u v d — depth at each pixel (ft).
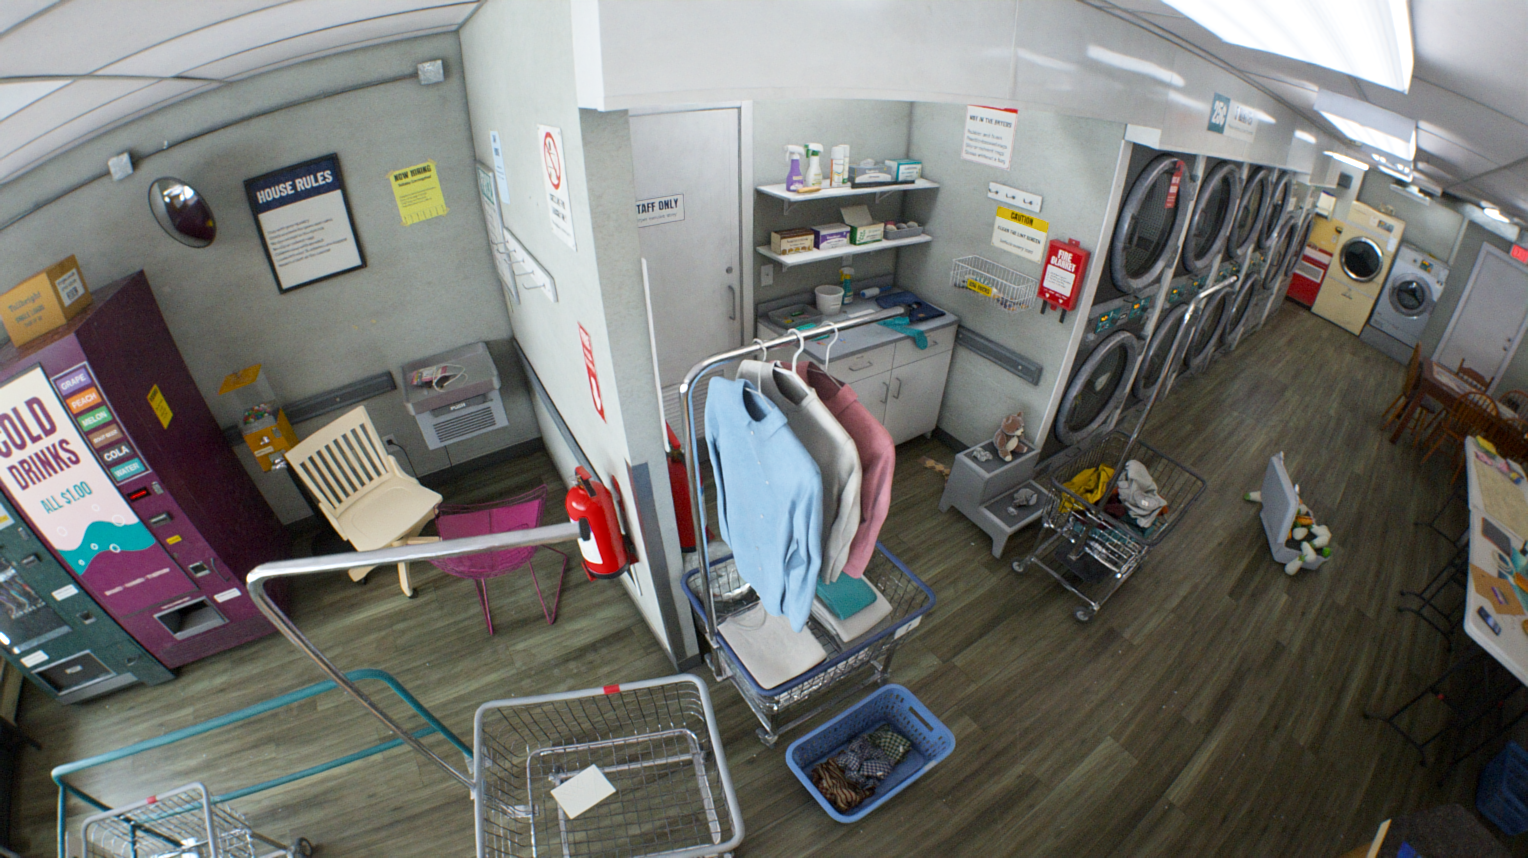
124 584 4.865
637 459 4.910
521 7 3.437
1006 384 9.676
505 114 4.901
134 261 5.097
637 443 4.814
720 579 7.255
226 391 6.298
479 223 8.238
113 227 4.636
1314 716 5.935
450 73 6.632
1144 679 6.996
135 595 5.031
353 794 5.314
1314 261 19.052
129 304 4.719
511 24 3.808
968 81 3.882
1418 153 5.967
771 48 2.989
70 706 4.748
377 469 9.399
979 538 9.455
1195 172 7.901
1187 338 11.592
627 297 4.012
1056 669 7.289
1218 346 14.704
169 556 5.235
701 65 2.850
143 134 4.319
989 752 6.335
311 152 6.104
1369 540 8.785
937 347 10.049
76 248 4.330
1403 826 2.320
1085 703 6.793
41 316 3.454
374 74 6.011
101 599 4.656
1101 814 5.446
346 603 7.825
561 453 9.180
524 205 5.292
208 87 4.437
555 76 3.227
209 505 5.963
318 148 6.136
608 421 5.064
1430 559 8.065
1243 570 8.518
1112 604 8.171
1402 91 1.765
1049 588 8.514
